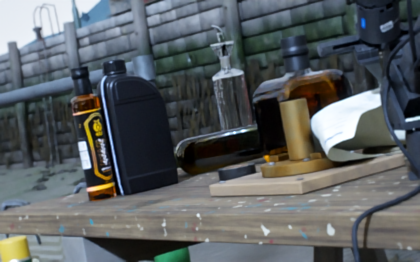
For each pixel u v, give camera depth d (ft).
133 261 5.058
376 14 4.137
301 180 4.043
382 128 4.570
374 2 4.098
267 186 4.195
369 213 3.196
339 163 4.337
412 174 3.855
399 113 3.815
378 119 4.584
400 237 3.126
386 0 4.097
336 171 4.157
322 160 4.286
